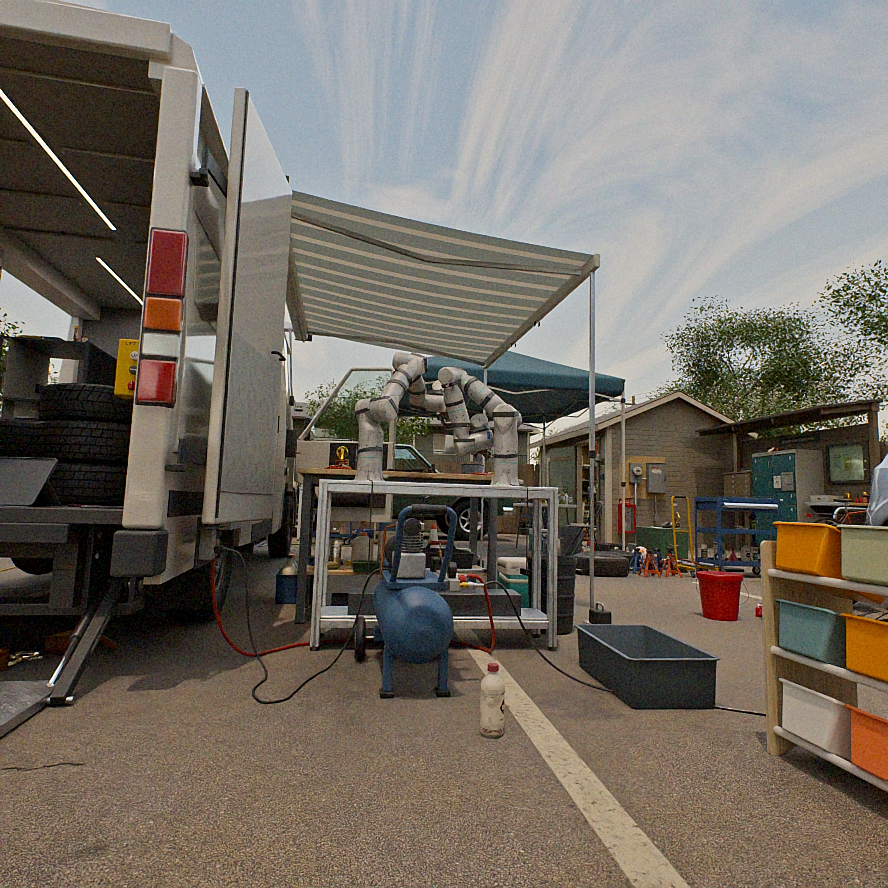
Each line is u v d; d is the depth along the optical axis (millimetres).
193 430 2375
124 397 2235
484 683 1732
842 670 1456
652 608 4072
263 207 2686
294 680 2191
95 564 2241
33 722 1728
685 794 1405
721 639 3144
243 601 3844
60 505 2348
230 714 1829
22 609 2197
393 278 4406
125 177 3248
